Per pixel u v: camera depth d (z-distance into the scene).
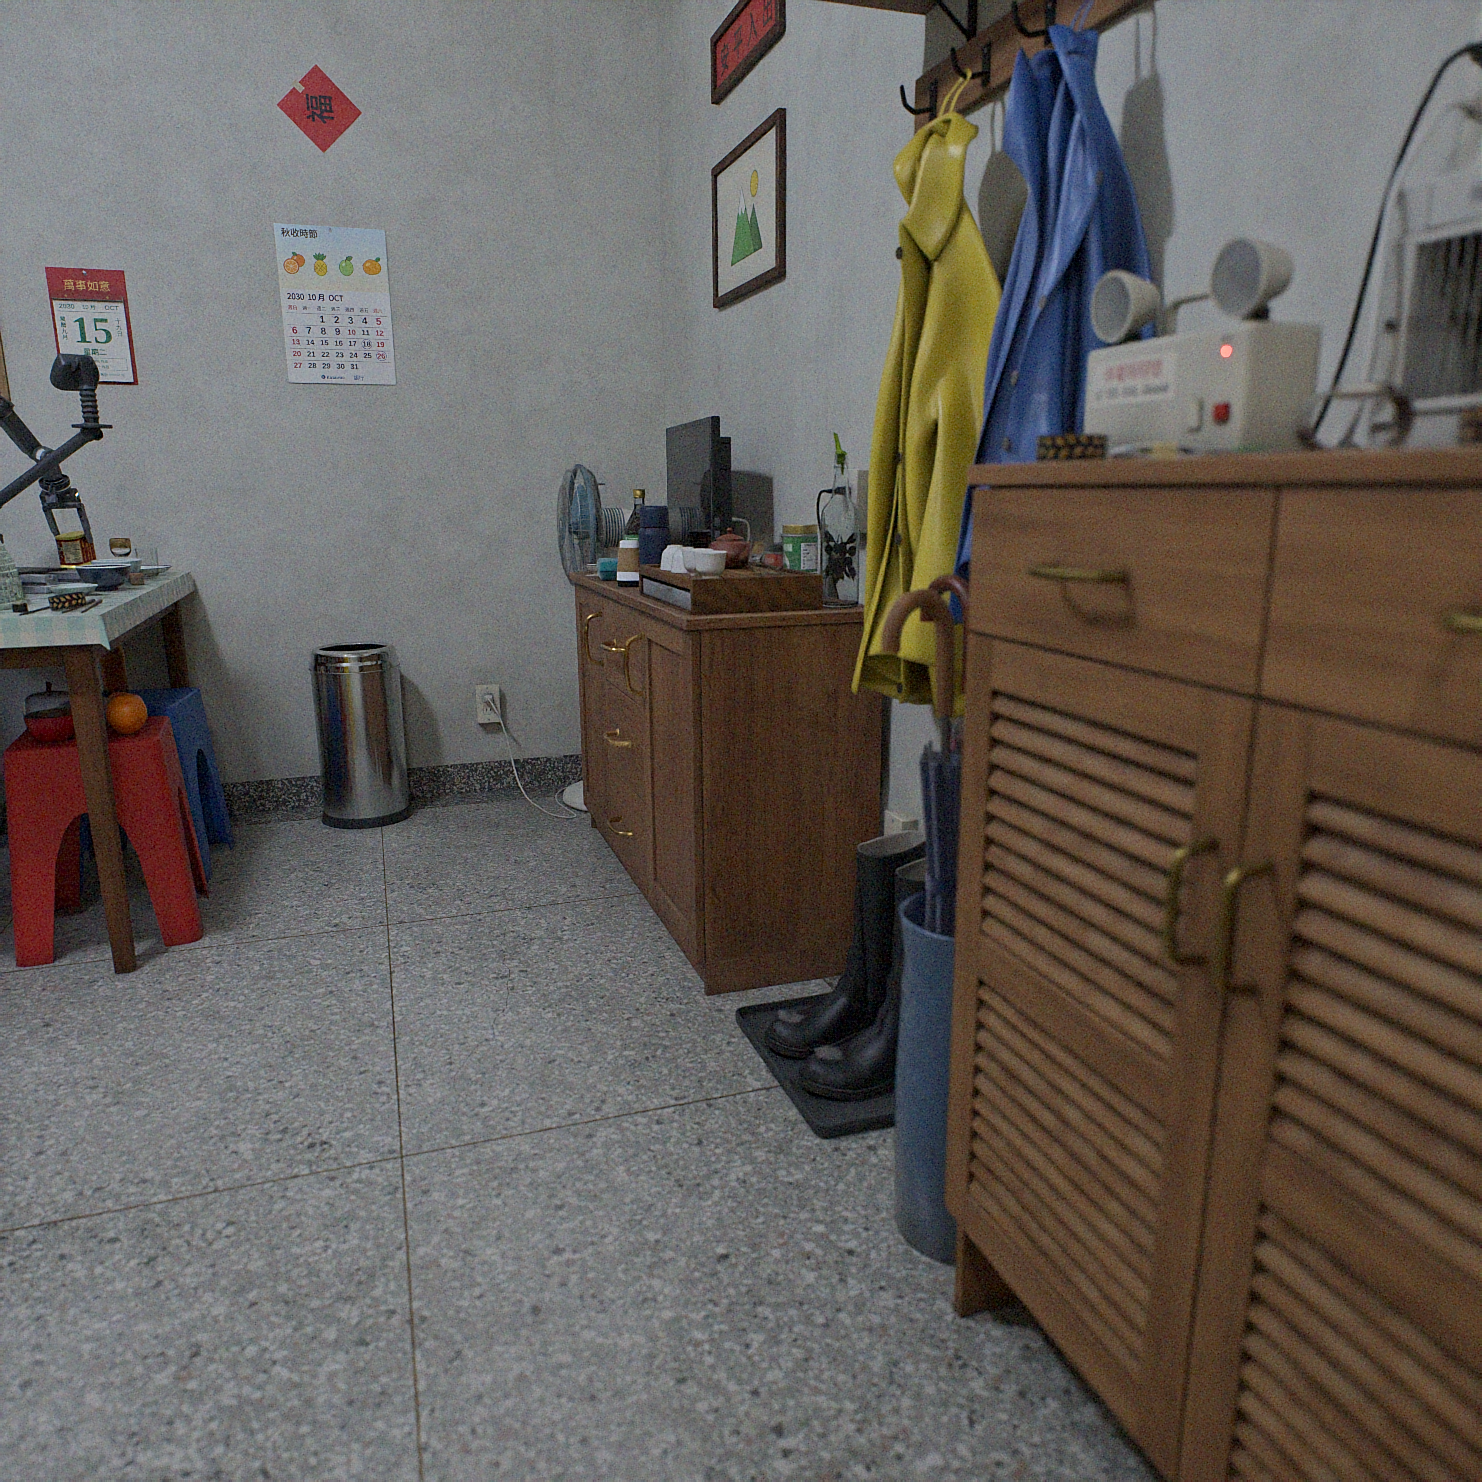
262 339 3.156
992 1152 1.193
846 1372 1.246
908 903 1.432
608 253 3.406
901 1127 1.428
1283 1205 0.785
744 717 2.064
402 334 3.270
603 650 2.766
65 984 2.240
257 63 3.009
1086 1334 1.034
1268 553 0.751
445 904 2.656
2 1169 1.630
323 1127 1.732
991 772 1.127
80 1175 1.615
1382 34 1.044
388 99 3.127
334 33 3.051
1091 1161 1.010
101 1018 2.095
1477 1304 0.646
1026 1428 1.171
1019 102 1.352
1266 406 0.912
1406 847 0.669
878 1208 1.529
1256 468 0.749
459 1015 2.097
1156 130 1.340
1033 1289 1.119
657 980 2.239
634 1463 1.132
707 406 3.131
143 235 3.011
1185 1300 0.895
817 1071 1.794
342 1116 1.762
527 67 3.222
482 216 3.270
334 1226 1.499
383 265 3.211
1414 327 0.846
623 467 3.563
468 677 3.550
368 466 3.319
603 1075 1.879
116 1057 1.950
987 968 1.155
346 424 3.274
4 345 2.964
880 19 1.979
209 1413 1.197
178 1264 1.428
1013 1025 1.135
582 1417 1.188
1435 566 0.634
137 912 2.620
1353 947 0.713
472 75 3.181
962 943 1.202
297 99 3.055
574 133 3.301
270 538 3.276
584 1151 1.664
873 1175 1.602
